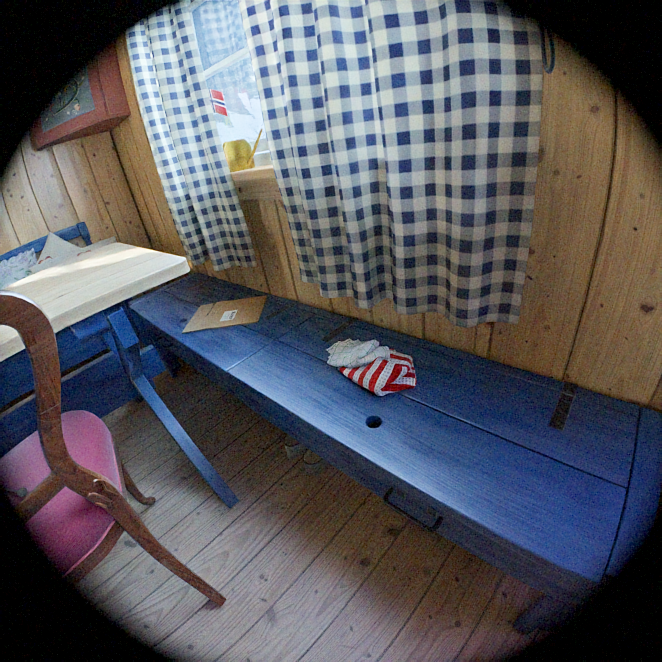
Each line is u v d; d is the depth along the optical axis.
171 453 1.230
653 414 0.552
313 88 0.612
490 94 0.433
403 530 0.877
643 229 0.465
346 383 0.775
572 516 0.436
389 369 0.708
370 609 0.716
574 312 0.610
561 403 0.623
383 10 0.423
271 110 0.706
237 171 1.001
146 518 0.992
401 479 0.544
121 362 1.030
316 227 0.758
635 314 0.533
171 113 0.903
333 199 0.725
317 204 0.728
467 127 0.458
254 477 1.096
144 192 1.733
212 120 0.894
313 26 0.552
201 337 1.073
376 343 0.790
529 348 0.714
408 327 0.929
